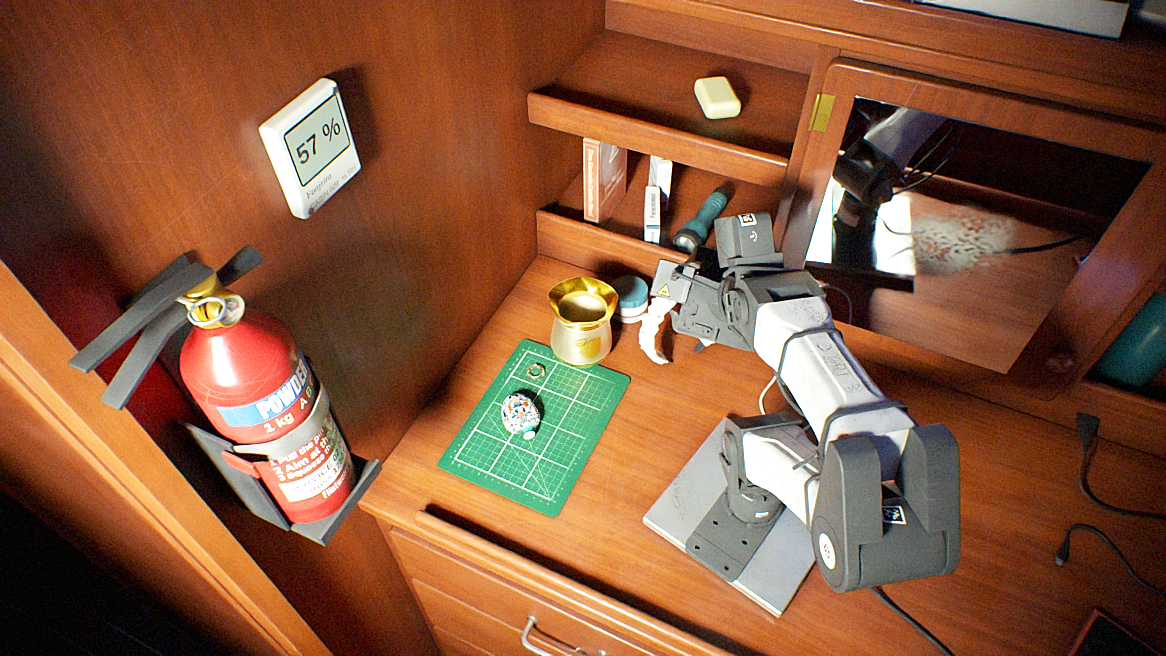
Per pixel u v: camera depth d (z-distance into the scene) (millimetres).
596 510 937
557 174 1206
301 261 708
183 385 617
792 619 847
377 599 1111
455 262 988
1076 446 988
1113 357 966
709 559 865
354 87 695
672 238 1181
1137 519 920
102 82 477
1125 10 661
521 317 1145
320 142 650
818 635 835
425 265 920
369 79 711
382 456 980
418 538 955
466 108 887
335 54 659
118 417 532
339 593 995
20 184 452
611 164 1136
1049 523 918
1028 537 907
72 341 517
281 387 584
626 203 1237
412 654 1319
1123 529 912
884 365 1077
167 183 545
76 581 1712
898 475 584
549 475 966
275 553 828
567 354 1045
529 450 990
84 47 459
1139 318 918
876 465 536
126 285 542
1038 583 870
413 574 1060
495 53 906
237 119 584
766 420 828
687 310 907
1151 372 948
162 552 915
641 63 1118
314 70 642
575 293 1057
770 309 686
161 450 579
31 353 457
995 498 941
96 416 514
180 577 1011
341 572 981
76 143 474
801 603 859
